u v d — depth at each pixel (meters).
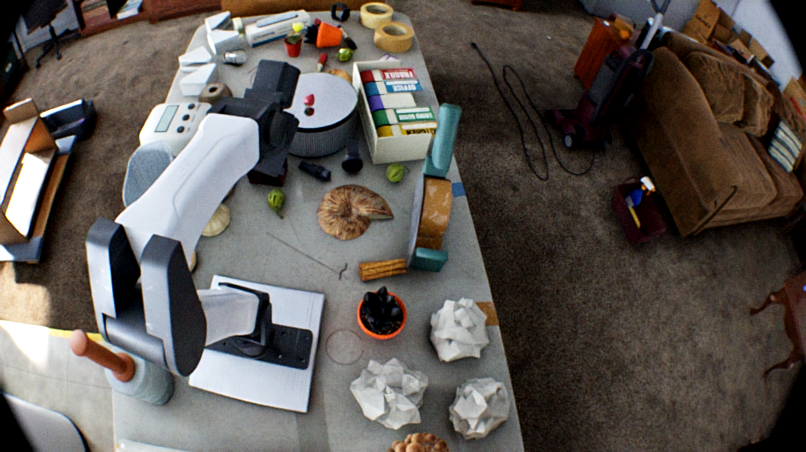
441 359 0.660
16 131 1.182
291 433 0.571
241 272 0.710
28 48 2.246
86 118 1.666
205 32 1.117
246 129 0.373
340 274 0.737
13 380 0.953
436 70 2.304
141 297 0.273
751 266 1.879
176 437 0.523
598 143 2.182
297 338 0.637
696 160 1.520
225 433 0.548
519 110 2.212
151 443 0.504
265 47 1.085
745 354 1.513
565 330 1.521
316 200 0.816
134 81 2.010
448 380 0.655
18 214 1.227
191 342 0.285
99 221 0.244
